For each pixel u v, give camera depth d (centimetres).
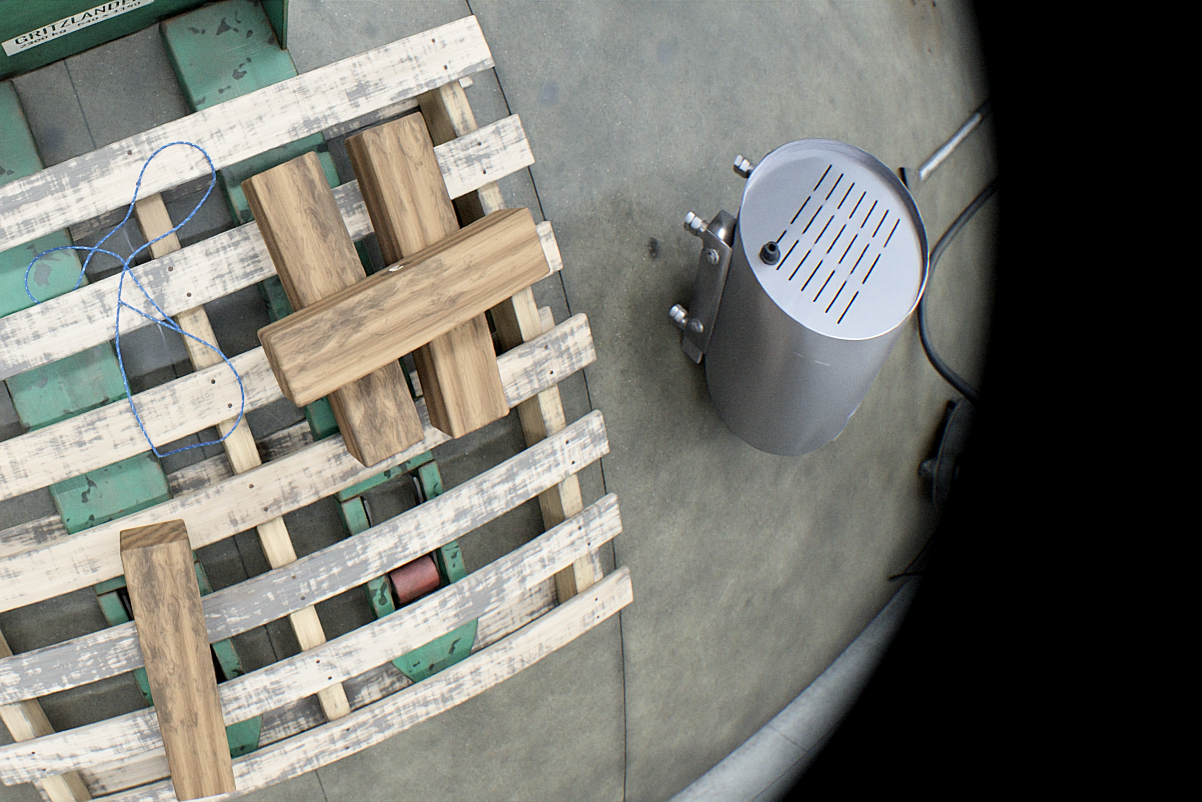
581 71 121.5
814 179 83.9
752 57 121.9
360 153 102.2
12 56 105.8
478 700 117.5
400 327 89.3
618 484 119.0
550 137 121.1
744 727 116.4
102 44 121.3
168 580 96.9
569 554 105.7
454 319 89.3
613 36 121.8
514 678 117.6
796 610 117.5
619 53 121.7
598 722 117.1
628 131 121.2
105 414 106.5
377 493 119.0
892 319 65.2
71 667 105.2
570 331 107.0
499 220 90.4
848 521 118.3
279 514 106.1
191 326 108.9
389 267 96.7
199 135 107.8
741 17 122.1
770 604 117.7
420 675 110.2
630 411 119.5
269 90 108.1
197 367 108.7
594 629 117.9
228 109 108.0
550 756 116.8
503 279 89.5
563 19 121.8
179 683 96.4
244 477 106.3
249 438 108.4
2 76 114.2
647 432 119.3
